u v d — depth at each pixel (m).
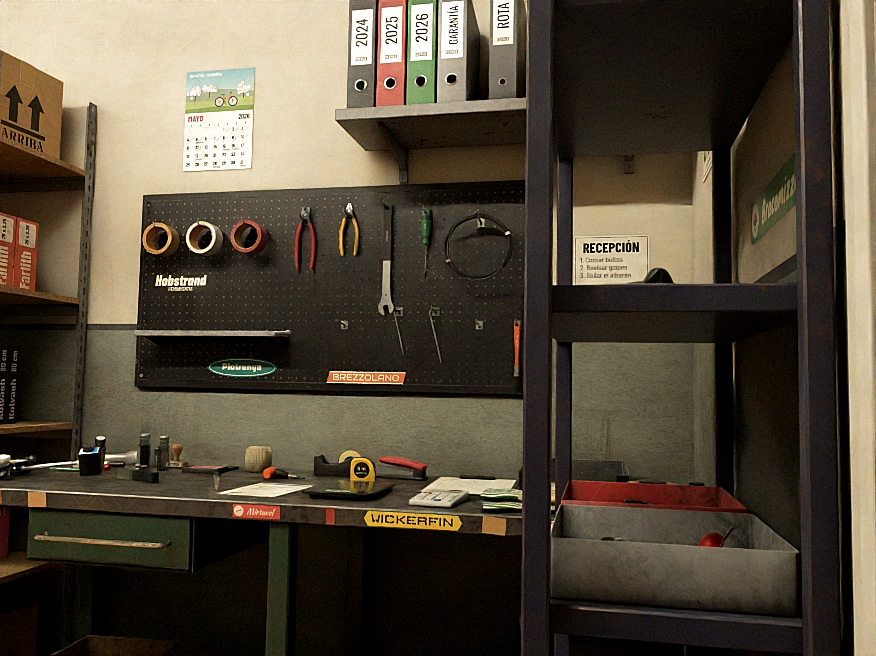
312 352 2.319
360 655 2.162
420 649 2.201
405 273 2.275
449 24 2.017
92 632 2.350
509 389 2.183
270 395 2.357
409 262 2.275
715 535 1.020
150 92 2.526
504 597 2.161
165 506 1.715
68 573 2.421
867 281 0.699
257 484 1.950
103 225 2.527
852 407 0.728
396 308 2.269
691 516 1.092
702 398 1.907
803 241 0.801
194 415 2.406
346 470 2.155
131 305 2.483
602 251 2.171
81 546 1.761
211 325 2.397
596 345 2.158
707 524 1.086
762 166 1.204
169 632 2.370
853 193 0.727
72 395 2.489
